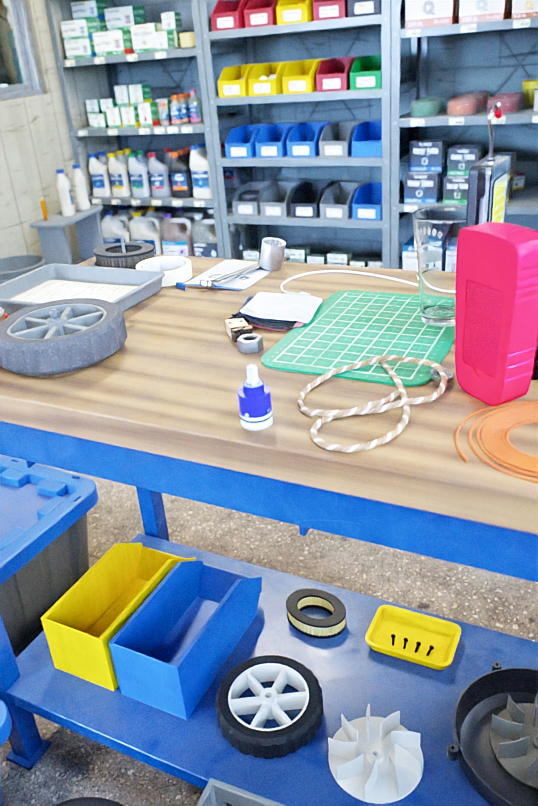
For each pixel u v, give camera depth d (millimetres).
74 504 1674
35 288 1261
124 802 1295
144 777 1336
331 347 924
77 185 3607
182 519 2051
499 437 695
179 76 3881
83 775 1350
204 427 768
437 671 1251
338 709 1199
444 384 790
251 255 3773
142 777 1336
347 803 1052
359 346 919
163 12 3763
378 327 971
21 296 1226
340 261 3558
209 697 1243
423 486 657
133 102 3715
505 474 643
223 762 1129
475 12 2752
